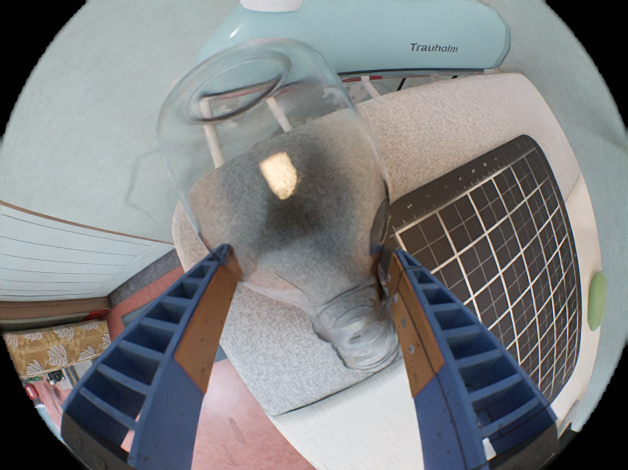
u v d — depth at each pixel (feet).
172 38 0.491
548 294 0.348
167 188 1.384
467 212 0.367
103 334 2.611
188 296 0.245
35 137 0.290
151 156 1.017
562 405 0.296
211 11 0.468
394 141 0.391
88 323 2.484
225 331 0.352
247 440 2.865
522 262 0.357
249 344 0.350
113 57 0.379
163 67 0.591
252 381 0.343
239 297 0.359
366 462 0.314
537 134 0.409
